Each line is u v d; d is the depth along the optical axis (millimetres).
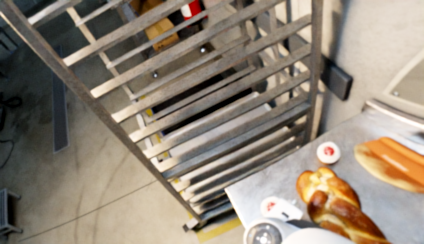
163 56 670
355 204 630
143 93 1335
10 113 3374
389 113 699
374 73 692
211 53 1307
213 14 1906
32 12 5490
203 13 1126
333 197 640
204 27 2331
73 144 2527
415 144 703
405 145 691
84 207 2040
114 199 1974
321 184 676
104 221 1895
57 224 2041
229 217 1562
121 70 2938
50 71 3606
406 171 668
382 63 659
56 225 2038
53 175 2387
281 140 1116
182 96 2087
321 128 1152
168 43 2452
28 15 5503
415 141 703
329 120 1043
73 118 2770
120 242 1747
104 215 1926
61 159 2470
